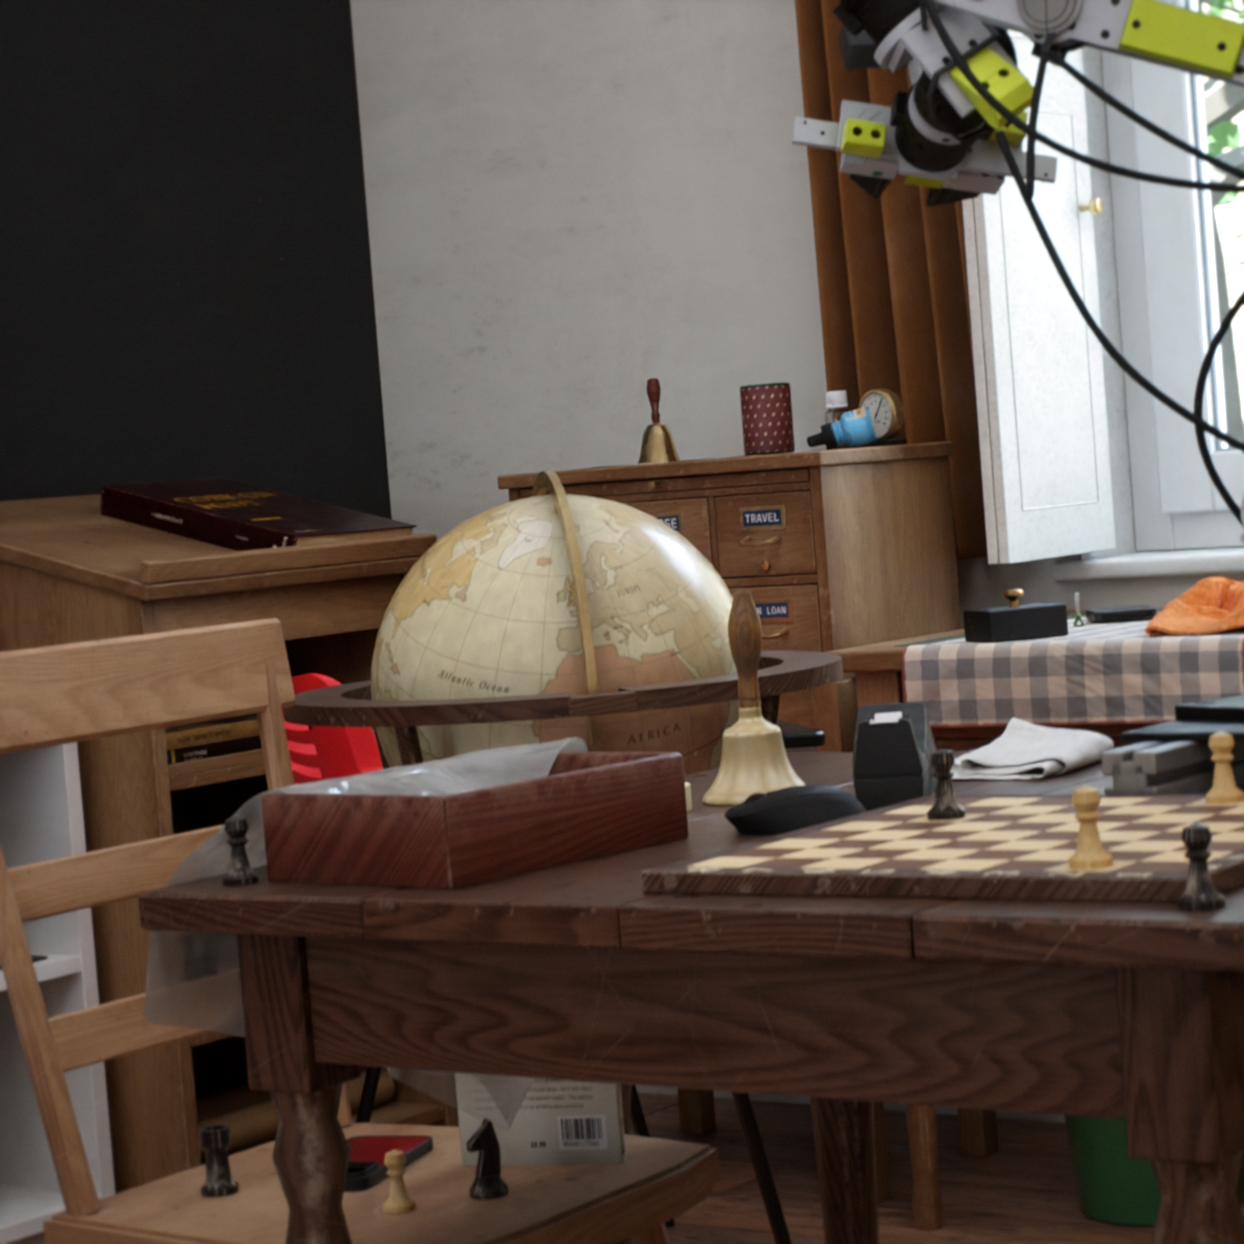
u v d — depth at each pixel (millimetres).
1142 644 3651
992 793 2277
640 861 2037
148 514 4397
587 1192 2362
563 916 1862
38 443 4569
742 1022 1855
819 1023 1823
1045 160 2378
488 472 5068
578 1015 1929
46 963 4013
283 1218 2352
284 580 4206
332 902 1972
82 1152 2419
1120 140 4531
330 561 4275
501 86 4988
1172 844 1818
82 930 4062
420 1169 2485
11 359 4532
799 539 4083
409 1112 4449
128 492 4424
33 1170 4147
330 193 5104
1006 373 4210
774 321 4715
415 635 2813
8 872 2427
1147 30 2179
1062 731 2452
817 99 4512
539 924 1873
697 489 4241
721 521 4154
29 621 4153
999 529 4203
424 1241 2247
